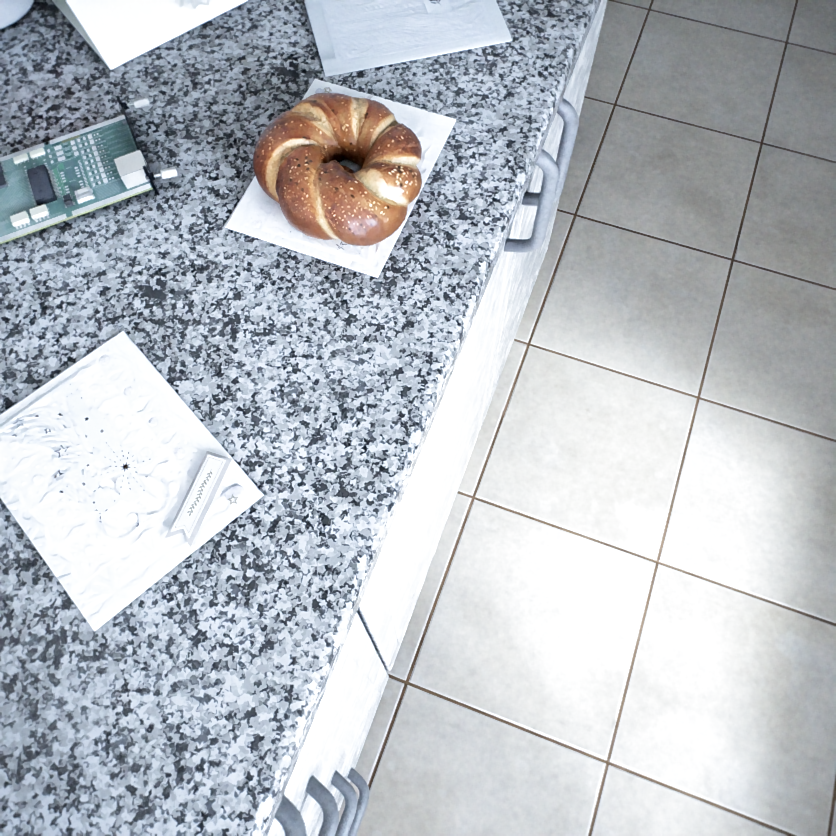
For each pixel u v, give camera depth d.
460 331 0.455
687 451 1.355
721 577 1.263
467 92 0.531
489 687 1.195
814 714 1.175
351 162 0.504
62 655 0.378
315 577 0.393
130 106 0.529
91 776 0.355
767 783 1.136
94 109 0.528
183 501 0.406
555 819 1.119
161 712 0.367
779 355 1.433
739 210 1.574
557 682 1.197
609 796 1.131
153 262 0.475
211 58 0.547
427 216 0.487
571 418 1.384
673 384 1.410
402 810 1.126
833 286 1.495
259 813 0.349
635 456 1.352
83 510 0.407
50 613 0.386
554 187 0.632
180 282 0.468
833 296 1.486
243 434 0.426
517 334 1.457
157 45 0.551
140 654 0.378
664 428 1.374
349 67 0.540
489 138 0.514
